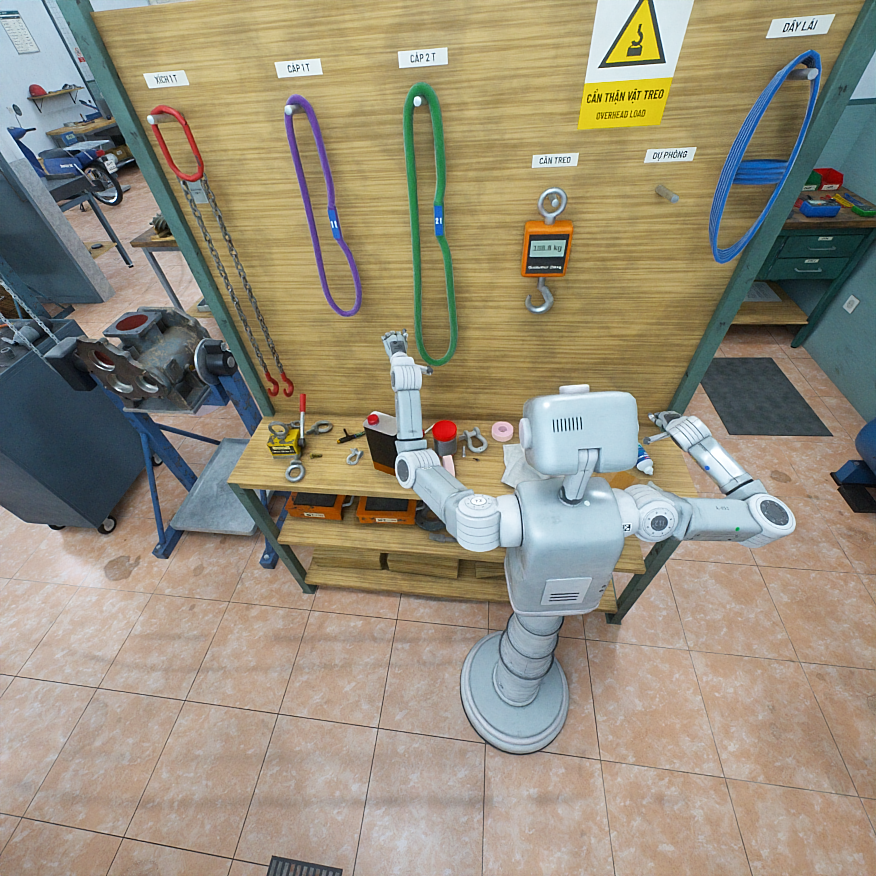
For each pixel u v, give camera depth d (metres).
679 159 0.813
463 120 0.811
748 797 1.346
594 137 0.805
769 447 2.315
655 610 1.763
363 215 0.965
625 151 0.815
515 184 0.880
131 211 6.162
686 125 0.775
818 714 1.481
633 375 1.197
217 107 0.846
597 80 0.744
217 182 0.952
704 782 1.379
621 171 0.840
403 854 1.312
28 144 6.546
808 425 2.398
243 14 0.739
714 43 0.693
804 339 2.886
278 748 1.525
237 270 1.048
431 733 1.523
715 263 0.946
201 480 2.257
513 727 1.394
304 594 1.921
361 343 1.234
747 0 0.654
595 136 0.804
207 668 1.731
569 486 0.647
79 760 1.543
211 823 1.396
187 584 1.997
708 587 1.814
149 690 1.689
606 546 0.660
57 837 1.399
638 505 0.706
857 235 2.348
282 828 1.374
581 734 1.490
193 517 2.103
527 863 1.280
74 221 6.025
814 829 1.286
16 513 2.082
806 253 2.447
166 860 1.341
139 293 4.232
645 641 1.684
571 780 1.406
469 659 1.573
